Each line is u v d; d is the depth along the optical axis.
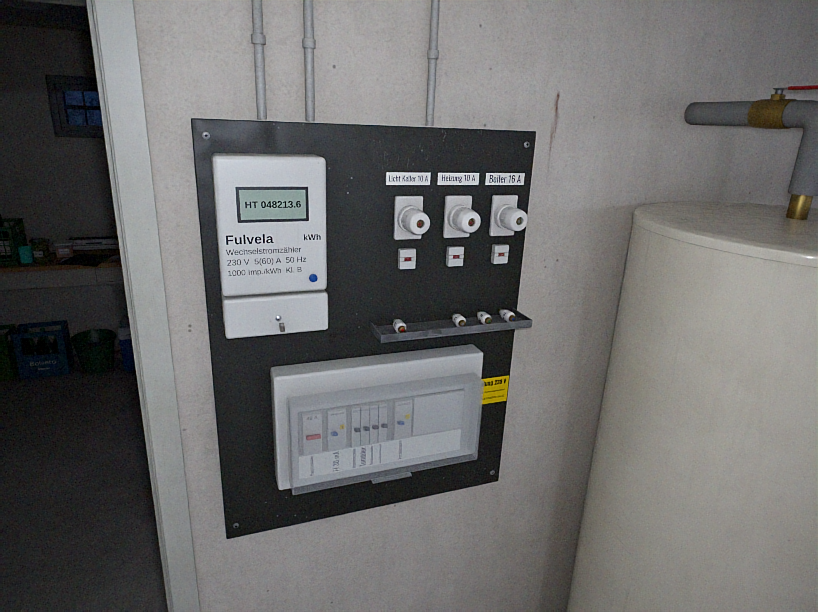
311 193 0.867
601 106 1.135
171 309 0.960
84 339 4.042
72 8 2.791
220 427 1.013
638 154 1.207
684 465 0.944
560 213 1.183
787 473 0.842
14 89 3.599
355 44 0.929
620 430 1.082
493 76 1.032
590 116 1.134
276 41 0.885
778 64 1.265
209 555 1.144
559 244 1.208
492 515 1.402
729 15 1.175
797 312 0.782
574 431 1.411
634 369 1.031
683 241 0.894
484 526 1.405
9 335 4.045
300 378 0.982
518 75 1.049
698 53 1.178
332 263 0.989
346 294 1.018
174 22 0.828
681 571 0.984
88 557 2.341
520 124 1.083
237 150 0.873
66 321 3.982
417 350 1.106
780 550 0.878
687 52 1.168
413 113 1.001
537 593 1.566
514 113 1.071
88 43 3.660
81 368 4.023
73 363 4.077
